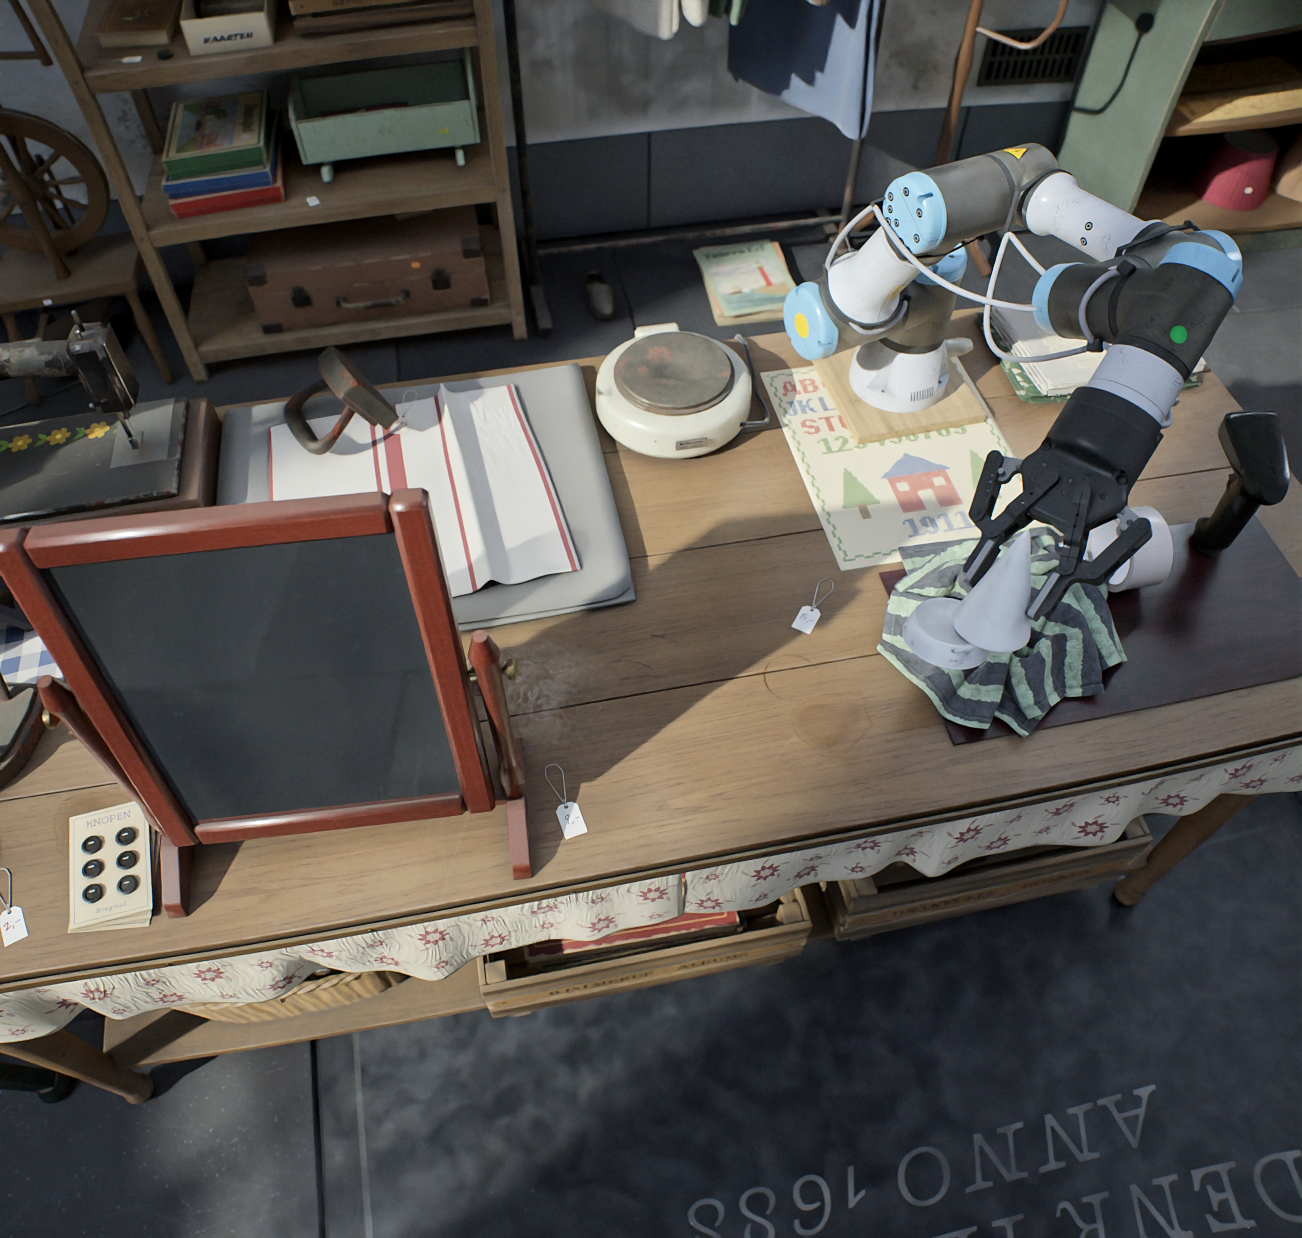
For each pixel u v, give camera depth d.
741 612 1.141
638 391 1.251
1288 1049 1.556
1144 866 1.597
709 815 0.991
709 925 1.446
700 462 1.285
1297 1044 1.560
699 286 2.751
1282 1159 1.466
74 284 2.302
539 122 2.592
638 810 0.994
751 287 2.682
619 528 1.194
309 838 0.977
